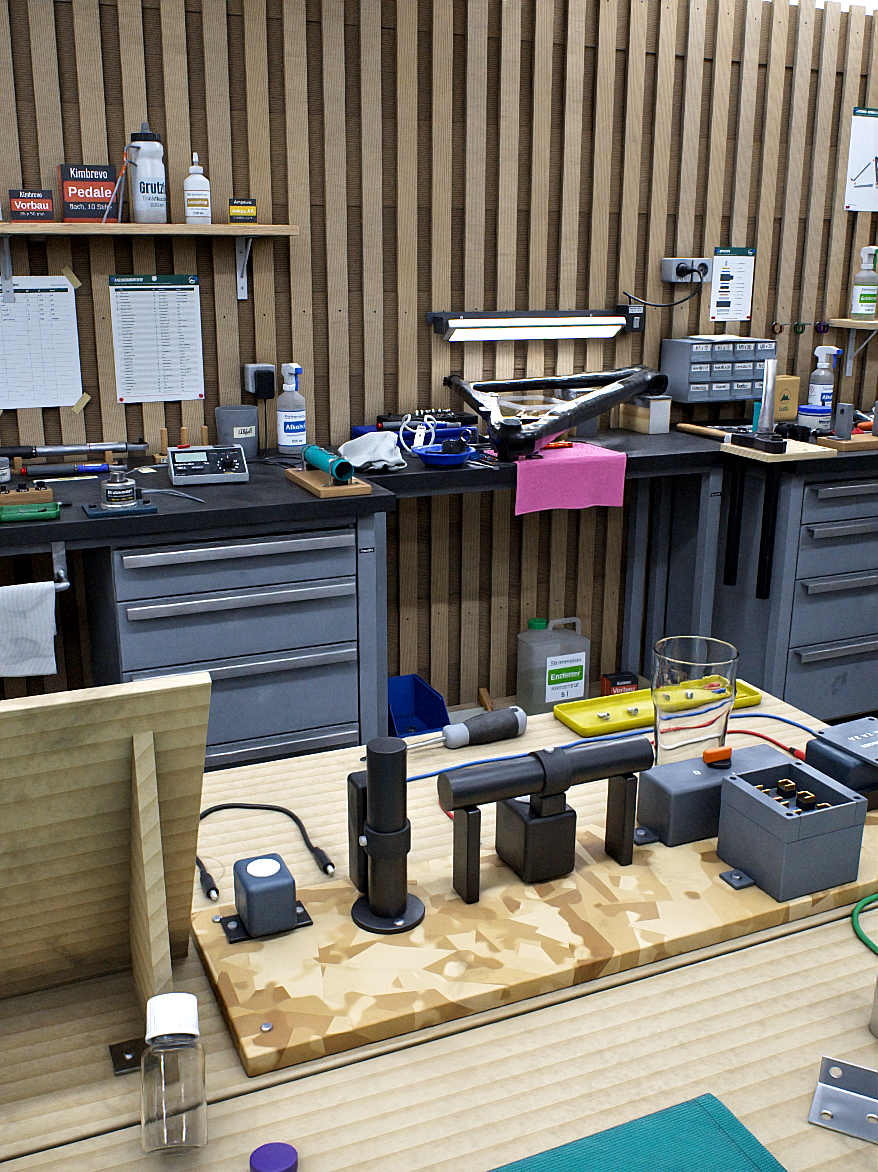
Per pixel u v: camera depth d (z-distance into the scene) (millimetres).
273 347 2793
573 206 3026
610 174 3046
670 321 3259
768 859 932
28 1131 700
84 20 2430
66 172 2421
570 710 1355
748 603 3067
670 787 1006
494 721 1268
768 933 915
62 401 2621
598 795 1152
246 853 1036
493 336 2973
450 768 1203
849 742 1106
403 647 3167
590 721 1328
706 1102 722
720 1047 781
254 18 2572
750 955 886
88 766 677
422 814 1111
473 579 3202
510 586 3280
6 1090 735
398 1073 755
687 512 3277
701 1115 710
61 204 2454
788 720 1331
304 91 2661
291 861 1022
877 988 785
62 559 2115
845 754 1088
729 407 3412
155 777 684
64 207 2437
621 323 3087
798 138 3262
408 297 2903
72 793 689
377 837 871
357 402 2941
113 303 2610
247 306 2755
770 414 2751
